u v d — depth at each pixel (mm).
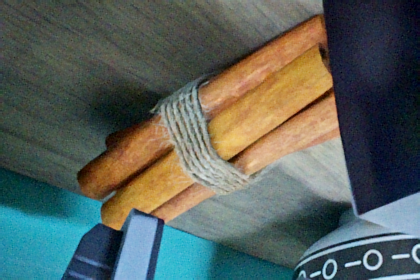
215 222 293
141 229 102
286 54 146
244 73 151
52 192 241
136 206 175
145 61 163
